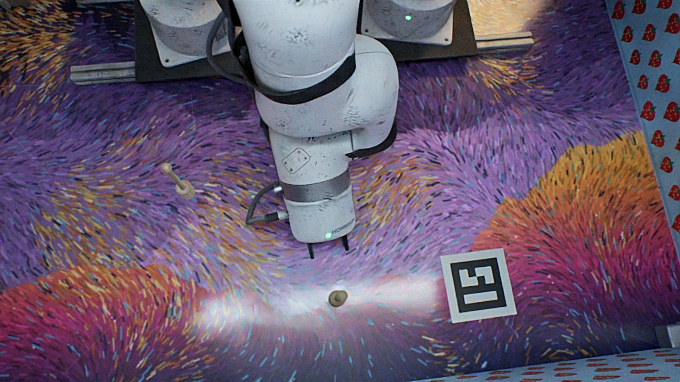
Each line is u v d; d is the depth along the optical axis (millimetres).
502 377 570
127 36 726
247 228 664
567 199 697
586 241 683
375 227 673
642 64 716
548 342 646
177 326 628
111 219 658
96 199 663
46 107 692
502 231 680
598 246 682
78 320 624
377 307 646
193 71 688
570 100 736
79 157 676
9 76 701
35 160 672
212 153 687
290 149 506
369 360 629
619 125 730
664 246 687
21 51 711
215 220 664
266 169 686
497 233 679
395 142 705
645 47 706
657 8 676
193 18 625
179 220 662
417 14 653
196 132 694
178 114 699
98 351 616
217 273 647
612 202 699
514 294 660
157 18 623
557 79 744
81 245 647
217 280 645
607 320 657
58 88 700
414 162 699
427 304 651
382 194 685
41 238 647
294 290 646
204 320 631
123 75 689
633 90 739
